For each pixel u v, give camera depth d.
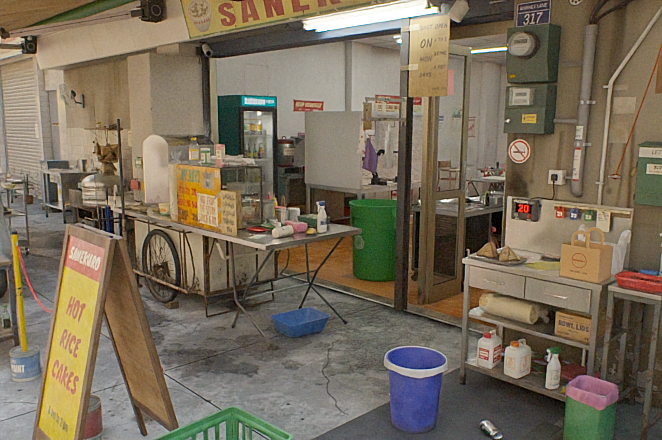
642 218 3.261
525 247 3.704
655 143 3.114
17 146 13.050
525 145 3.720
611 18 3.259
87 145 9.762
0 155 13.617
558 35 3.458
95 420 2.933
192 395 3.436
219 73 7.909
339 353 4.085
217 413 2.250
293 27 5.540
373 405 3.329
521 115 3.574
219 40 6.432
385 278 5.965
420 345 4.243
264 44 5.946
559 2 3.459
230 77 8.036
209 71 6.852
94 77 9.249
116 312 2.636
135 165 6.807
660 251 3.213
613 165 3.342
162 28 6.704
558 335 3.162
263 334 4.211
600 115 3.363
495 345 3.467
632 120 3.241
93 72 9.256
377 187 7.845
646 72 3.161
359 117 7.459
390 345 4.239
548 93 3.463
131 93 6.764
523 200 3.640
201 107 6.889
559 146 3.560
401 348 3.210
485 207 5.786
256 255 5.043
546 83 3.574
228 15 5.735
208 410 3.257
